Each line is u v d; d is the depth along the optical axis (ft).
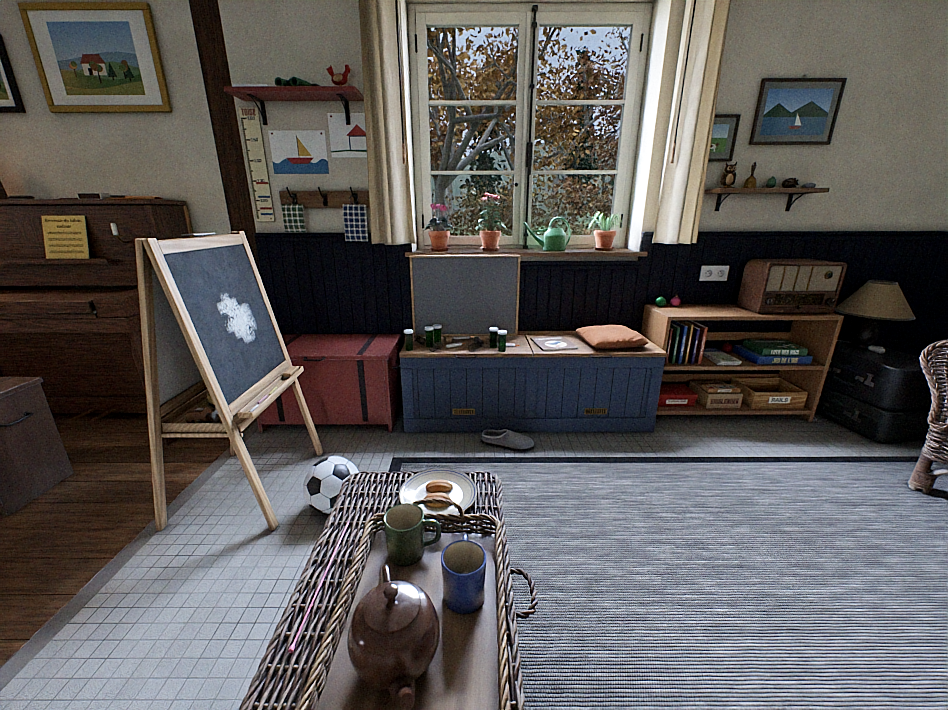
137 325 6.295
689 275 7.780
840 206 7.444
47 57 6.658
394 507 2.823
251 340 5.319
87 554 4.719
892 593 4.188
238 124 7.019
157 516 4.983
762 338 8.104
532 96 7.460
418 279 7.172
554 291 7.881
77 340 7.372
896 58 6.700
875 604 4.071
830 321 7.176
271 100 6.849
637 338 6.866
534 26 7.114
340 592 2.383
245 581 4.366
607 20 7.131
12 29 6.580
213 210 7.474
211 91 6.855
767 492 5.703
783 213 7.484
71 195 7.392
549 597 4.155
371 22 5.951
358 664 1.899
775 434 7.227
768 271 6.872
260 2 6.462
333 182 7.318
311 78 6.797
